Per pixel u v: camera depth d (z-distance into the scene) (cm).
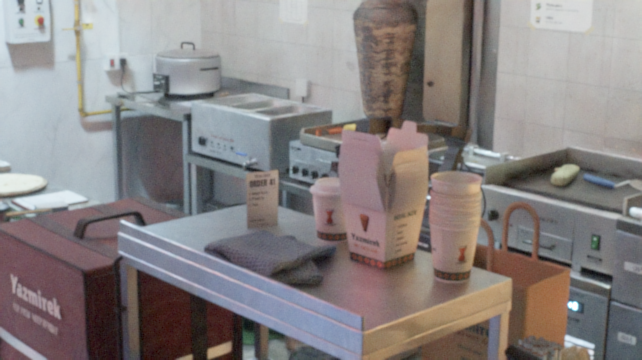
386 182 163.5
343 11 515.7
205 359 209.9
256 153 476.3
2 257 214.3
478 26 447.9
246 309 161.7
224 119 490.1
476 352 212.9
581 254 357.1
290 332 154.4
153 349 201.1
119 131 565.8
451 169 284.7
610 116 413.7
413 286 161.1
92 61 559.9
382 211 164.5
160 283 199.4
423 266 170.5
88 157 569.4
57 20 541.1
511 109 449.2
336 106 530.2
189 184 521.6
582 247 356.3
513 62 444.5
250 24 570.6
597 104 417.3
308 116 481.9
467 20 452.0
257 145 474.8
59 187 366.9
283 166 476.7
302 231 188.9
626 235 336.4
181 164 613.7
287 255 167.8
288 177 469.0
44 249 200.3
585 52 417.6
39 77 540.2
